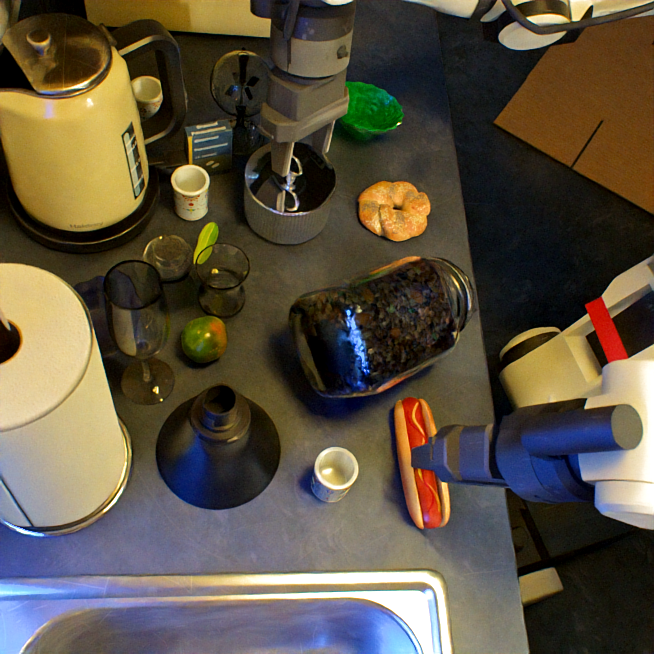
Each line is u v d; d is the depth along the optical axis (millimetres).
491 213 2248
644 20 2695
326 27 829
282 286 998
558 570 1810
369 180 1092
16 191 941
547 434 645
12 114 810
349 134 1124
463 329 1004
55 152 841
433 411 947
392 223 1030
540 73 2518
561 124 2428
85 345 620
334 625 936
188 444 813
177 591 817
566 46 2590
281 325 973
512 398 1359
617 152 2405
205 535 848
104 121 834
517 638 841
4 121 826
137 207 983
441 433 787
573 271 2193
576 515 1695
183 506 859
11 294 632
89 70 805
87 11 1118
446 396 958
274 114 912
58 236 968
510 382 1355
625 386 639
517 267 2175
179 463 836
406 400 918
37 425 601
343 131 1125
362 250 1038
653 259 1198
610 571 1824
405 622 837
